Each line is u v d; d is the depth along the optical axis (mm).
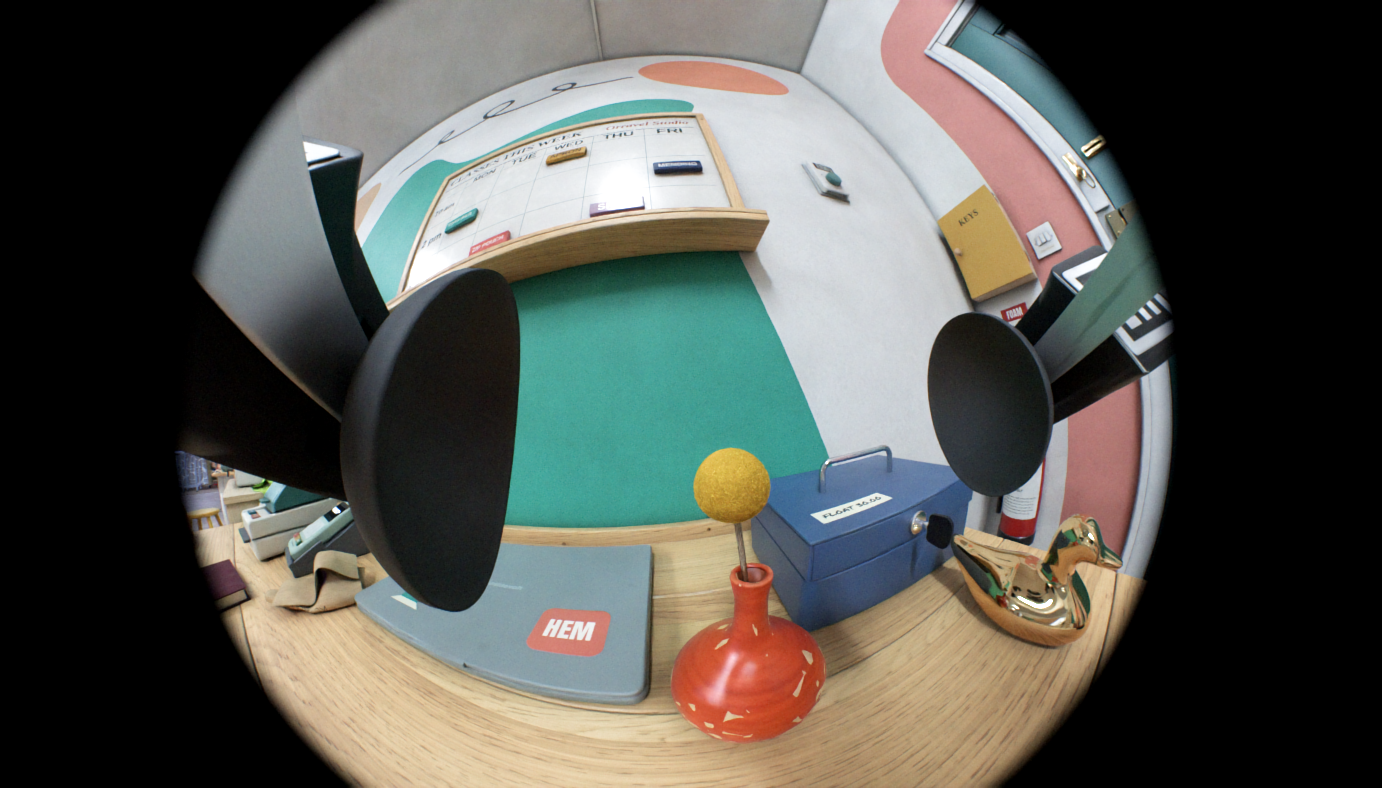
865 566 118
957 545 94
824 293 376
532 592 172
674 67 467
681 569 246
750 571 78
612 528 332
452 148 405
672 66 469
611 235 306
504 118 418
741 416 357
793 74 516
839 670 75
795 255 380
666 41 395
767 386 361
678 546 305
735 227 311
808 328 370
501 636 105
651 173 374
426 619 88
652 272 369
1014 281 204
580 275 366
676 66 470
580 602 166
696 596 194
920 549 117
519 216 361
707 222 299
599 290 365
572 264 357
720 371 360
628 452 349
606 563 239
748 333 366
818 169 381
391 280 358
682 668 68
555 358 355
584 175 372
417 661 52
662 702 79
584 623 139
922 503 120
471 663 69
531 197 365
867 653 78
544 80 457
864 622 106
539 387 352
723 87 447
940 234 422
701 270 371
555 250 311
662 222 293
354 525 137
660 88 435
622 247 338
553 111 416
